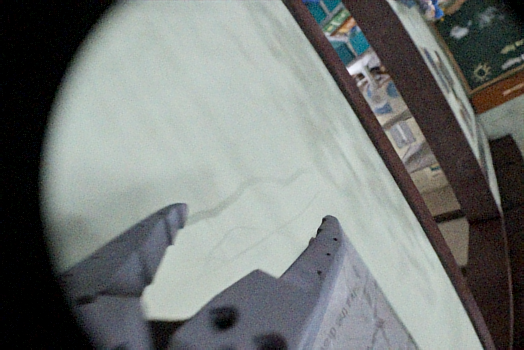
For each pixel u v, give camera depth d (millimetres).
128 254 66
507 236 1101
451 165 1145
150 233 78
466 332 397
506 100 1986
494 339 646
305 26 334
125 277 62
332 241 89
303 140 256
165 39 179
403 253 323
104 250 66
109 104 136
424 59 1009
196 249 148
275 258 185
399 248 319
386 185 353
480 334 427
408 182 389
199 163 168
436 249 395
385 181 355
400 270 303
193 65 190
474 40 1952
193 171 163
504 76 1950
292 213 212
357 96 365
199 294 140
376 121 382
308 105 284
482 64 2011
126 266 63
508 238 1086
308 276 70
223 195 173
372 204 309
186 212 106
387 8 966
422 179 2878
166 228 90
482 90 2125
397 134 2782
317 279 69
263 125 223
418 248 359
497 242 992
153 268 78
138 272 70
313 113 286
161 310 123
